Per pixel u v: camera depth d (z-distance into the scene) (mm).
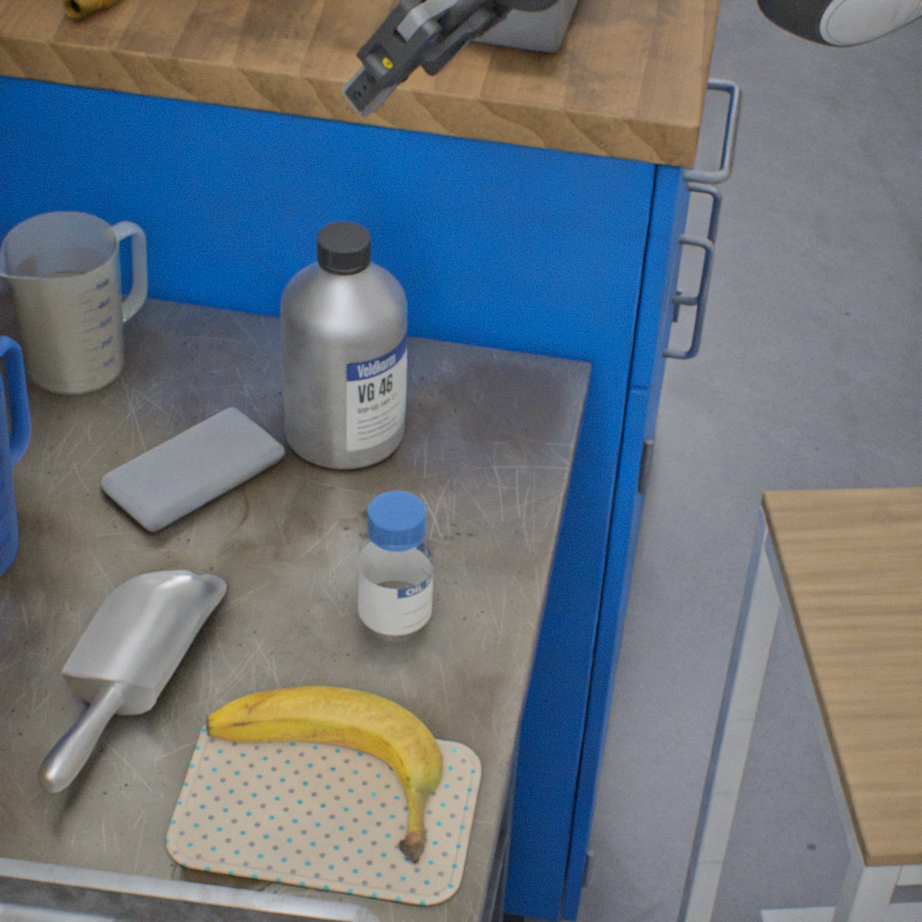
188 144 1525
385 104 1461
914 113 3568
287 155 1515
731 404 2920
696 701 2474
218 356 1545
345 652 1313
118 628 1307
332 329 1361
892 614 1513
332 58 1474
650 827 2321
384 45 1031
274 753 1242
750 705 1766
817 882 2271
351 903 1162
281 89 1469
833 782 1429
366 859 1183
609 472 1677
